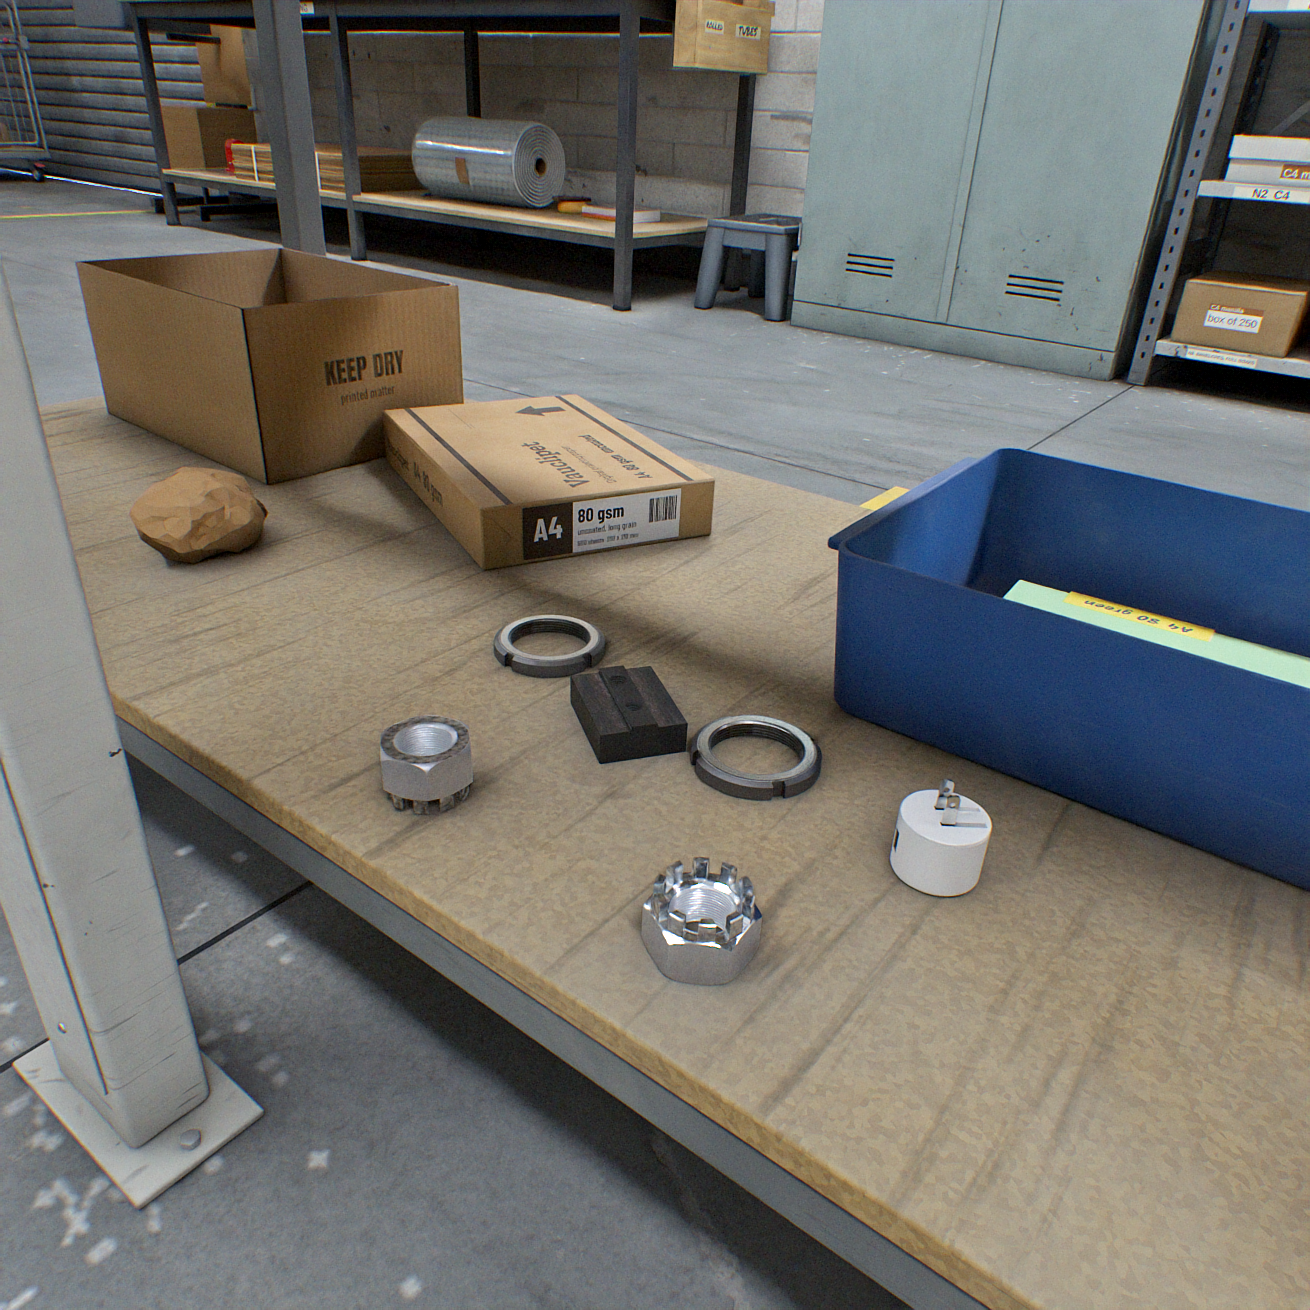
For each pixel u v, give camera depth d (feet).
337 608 2.409
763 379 7.771
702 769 1.851
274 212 16.383
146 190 18.116
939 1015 1.400
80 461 3.240
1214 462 6.370
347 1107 2.047
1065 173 7.899
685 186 11.760
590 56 11.906
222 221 14.996
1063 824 1.796
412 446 3.037
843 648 2.014
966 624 1.820
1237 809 1.666
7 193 17.026
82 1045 1.823
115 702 2.043
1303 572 2.291
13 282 9.874
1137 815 1.780
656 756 1.924
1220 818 1.690
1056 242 8.114
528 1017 1.503
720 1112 1.284
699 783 1.854
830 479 5.716
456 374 3.524
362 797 1.770
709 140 11.370
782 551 2.852
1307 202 7.110
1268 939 1.563
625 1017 1.371
